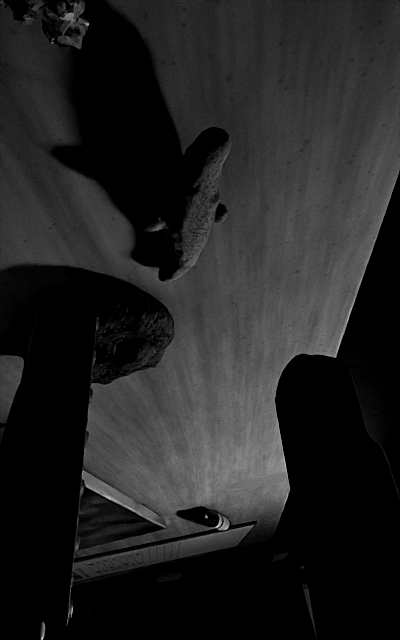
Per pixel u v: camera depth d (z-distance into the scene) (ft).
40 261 0.545
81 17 0.307
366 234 0.623
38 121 0.403
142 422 1.014
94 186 0.471
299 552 19.209
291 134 0.466
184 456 1.274
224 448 1.284
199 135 0.403
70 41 0.310
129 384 0.851
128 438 1.077
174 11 0.352
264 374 0.931
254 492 1.835
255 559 4.290
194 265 0.606
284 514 19.863
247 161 0.483
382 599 0.280
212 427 1.127
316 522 0.338
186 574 4.154
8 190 0.455
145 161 0.459
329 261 0.657
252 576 4.232
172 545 2.456
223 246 0.586
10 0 0.271
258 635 6.113
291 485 0.374
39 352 0.301
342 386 0.373
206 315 0.711
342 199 0.558
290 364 0.409
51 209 0.485
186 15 0.356
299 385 0.393
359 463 0.332
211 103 0.421
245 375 0.917
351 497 0.316
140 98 0.404
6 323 0.630
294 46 0.393
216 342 0.786
